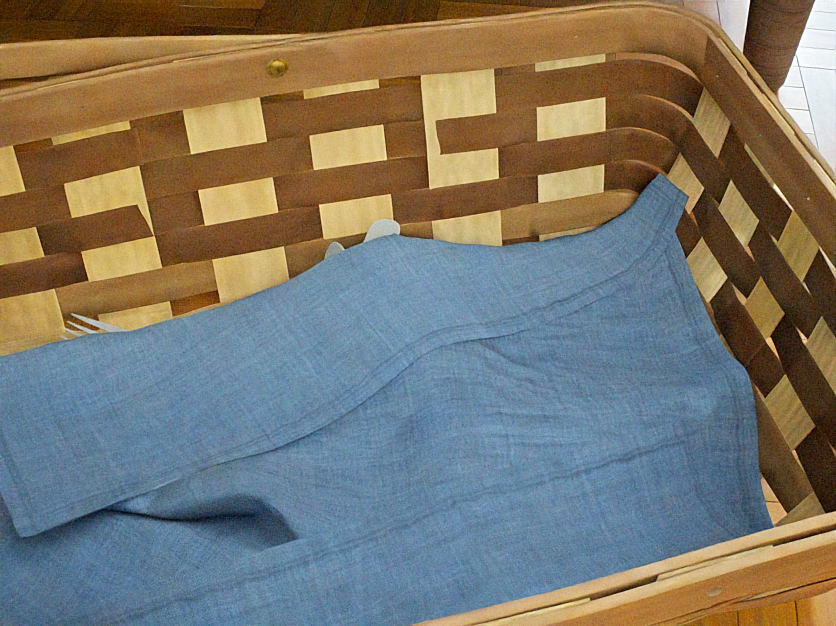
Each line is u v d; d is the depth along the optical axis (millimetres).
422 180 558
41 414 491
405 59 515
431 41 510
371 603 410
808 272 459
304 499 445
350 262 534
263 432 483
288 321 520
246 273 558
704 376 494
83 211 519
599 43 531
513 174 565
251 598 402
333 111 527
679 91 545
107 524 446
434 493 430
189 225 540
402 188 556
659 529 454
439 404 476
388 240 541
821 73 711
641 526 453
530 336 533
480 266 552
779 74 678
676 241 555
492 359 507
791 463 467
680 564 311
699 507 467
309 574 412
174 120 512
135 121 674
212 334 521
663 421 474
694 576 309
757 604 408
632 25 528
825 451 450
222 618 397
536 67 537
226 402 494
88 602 428
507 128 549
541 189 574
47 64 484
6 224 508
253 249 552
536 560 422
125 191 519
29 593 430
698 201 545
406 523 425
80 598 430
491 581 411
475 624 300
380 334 509
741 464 480
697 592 315
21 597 428
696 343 525
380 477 466
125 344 516
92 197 517
